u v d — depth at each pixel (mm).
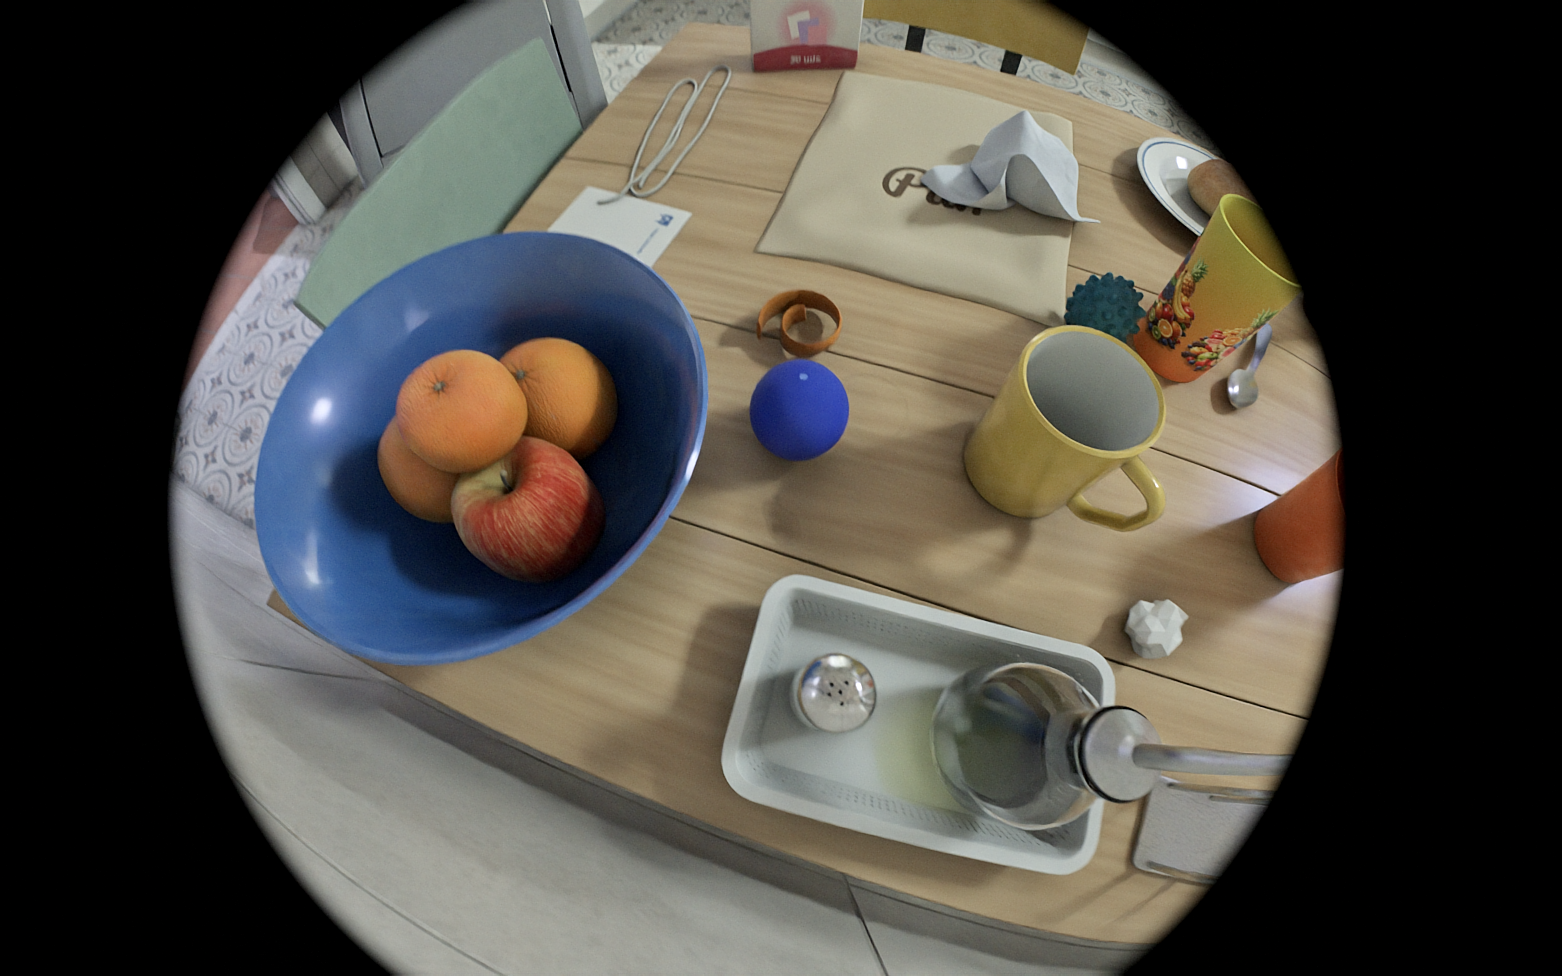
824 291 397
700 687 294
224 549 616
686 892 235
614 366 333
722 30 564
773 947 205
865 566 317
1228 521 319
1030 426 252
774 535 326
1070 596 306
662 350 291
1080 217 422
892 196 431
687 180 452
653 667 299
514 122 486
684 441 262
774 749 279
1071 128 476
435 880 157
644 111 498
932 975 218
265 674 267
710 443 351
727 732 258
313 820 152
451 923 137
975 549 318
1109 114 493
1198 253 289
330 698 291
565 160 472
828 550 321
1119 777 150
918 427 351
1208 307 295
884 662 294
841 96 491
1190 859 242
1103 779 152
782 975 182
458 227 466
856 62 513
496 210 504
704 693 293
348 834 157
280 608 317
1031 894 248
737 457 347
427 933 127
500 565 257
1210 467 334
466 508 245
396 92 533
